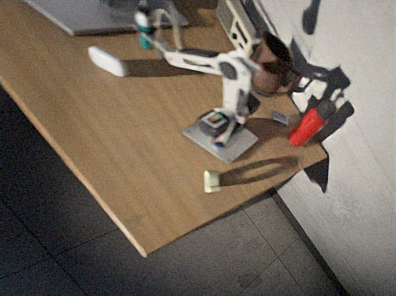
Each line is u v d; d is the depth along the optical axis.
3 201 0.610
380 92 0.574
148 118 0.413
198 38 0.572
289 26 0.642
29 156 0.674
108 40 0.415
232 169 0.498
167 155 0.412
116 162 0.354
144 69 0.442
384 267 0.941
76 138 0.331
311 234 1.197
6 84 0.301
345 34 0.555
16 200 0.626
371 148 0.678
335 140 0.752
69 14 0.375
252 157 0.550
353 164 0.757
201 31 0.588
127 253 0.748
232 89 0.372
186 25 0.560
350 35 0.549
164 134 0.422
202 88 0.523
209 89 0.536
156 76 0.454
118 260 0.726
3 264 0.573
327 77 0.649
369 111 0.620
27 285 0.587
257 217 1.150
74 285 0.642
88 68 0.375
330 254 1.178
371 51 0.537
